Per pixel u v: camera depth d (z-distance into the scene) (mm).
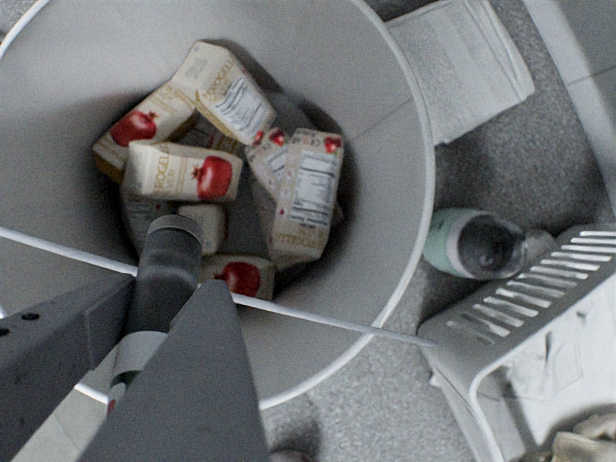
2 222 244
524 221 566
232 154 458
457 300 563
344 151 443
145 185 359
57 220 328
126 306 108
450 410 573
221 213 420
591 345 588
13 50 210
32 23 208
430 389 568
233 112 377
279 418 552
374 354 558
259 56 399
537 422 587
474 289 565
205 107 365
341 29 261
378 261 290
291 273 524
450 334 477
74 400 1417
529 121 558
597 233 542
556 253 520
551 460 542
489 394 557
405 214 264
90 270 357
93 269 364
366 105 315
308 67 367
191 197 401
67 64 273
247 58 413
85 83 316
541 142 562
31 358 67
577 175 570
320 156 393
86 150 382
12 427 59
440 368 477
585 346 587
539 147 562
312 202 388
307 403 554
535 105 558
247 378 66
